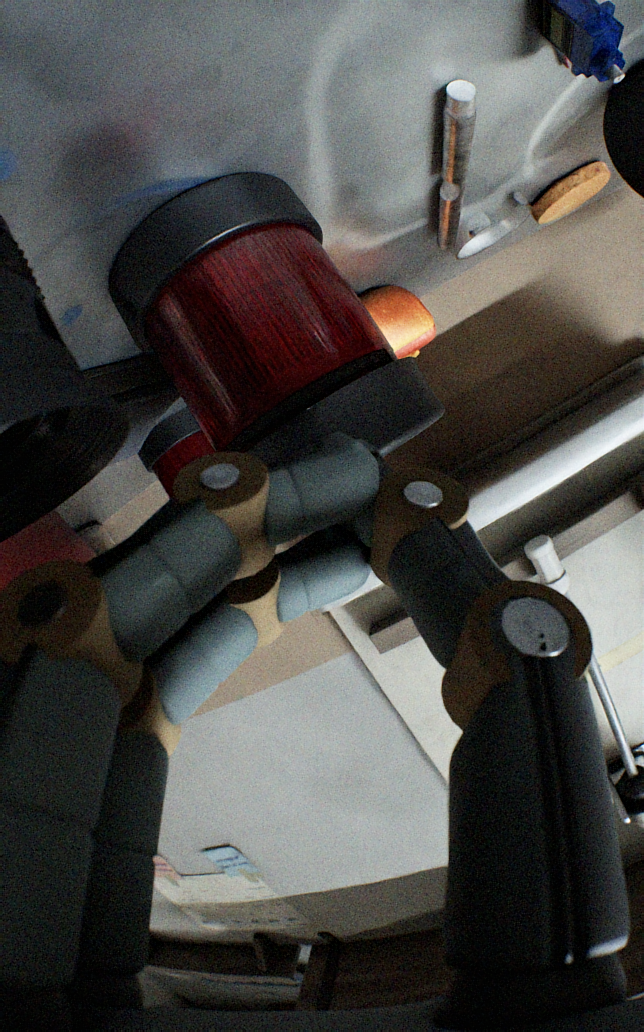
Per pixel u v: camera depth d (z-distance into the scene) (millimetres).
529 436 381
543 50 89
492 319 379
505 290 370
